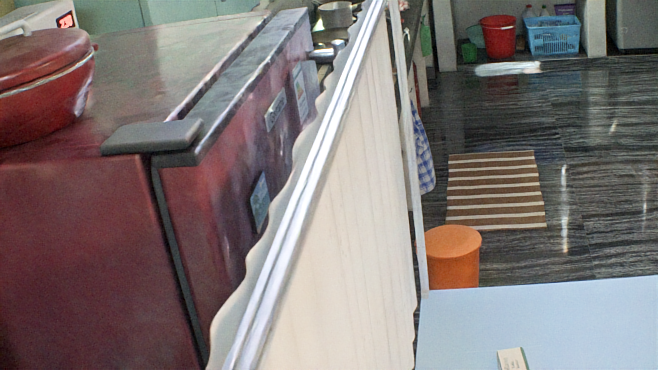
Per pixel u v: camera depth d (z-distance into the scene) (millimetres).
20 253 855
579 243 3416
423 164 3662
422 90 4928
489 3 6283
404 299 1671
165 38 1222
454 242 2970
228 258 829
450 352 1783
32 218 828
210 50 1100
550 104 4984
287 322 695
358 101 1207
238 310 578
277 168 1042
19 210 826
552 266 3287
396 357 1523
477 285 3054
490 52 5860
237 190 873
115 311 868
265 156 990
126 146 765
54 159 793
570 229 3539
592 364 1651
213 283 824
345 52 1129
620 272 3153
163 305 851
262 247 643
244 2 2111
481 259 3433
